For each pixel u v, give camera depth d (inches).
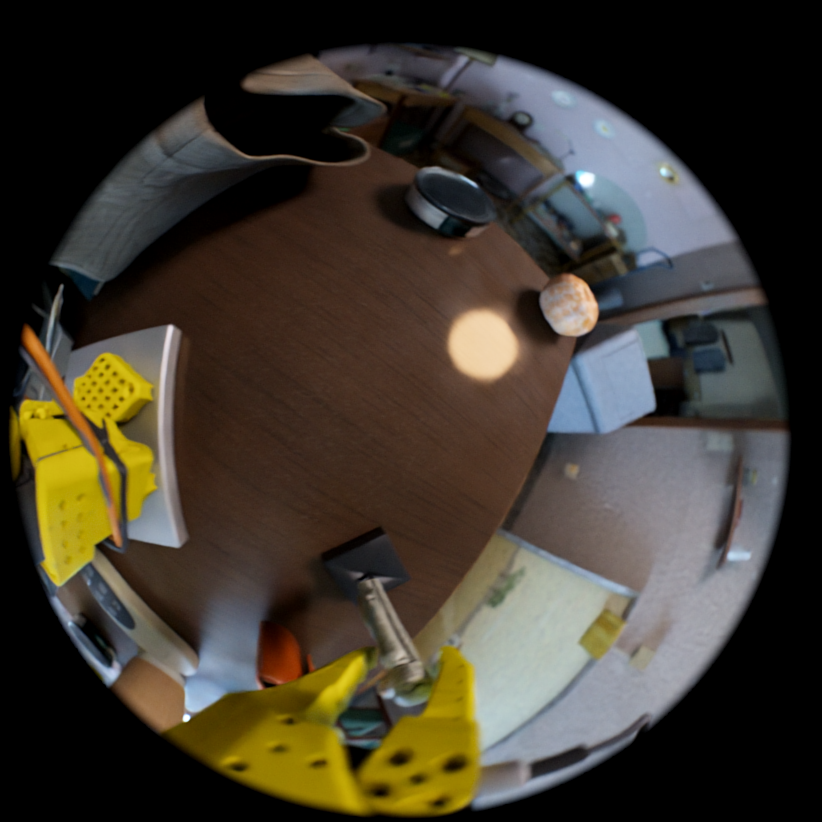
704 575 8.87
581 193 32.98
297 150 4.61
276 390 5.42
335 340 5.86
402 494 6.54
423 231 6.59
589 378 26.52
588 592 25.52
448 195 5.64
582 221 48.22
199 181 2.12
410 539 6.66
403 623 6.69
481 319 7.32
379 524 6.35
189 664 3.20
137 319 3.66
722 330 37.61
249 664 4.74
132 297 3.42
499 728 15.34
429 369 6.72
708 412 50.58
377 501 6.32
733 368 32.53
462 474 7.15
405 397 6.51
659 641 9.19
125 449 2.59
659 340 44.44
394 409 6.42
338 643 5.93
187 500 4.58
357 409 6.10
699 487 16.80
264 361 5.28
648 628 12.60
